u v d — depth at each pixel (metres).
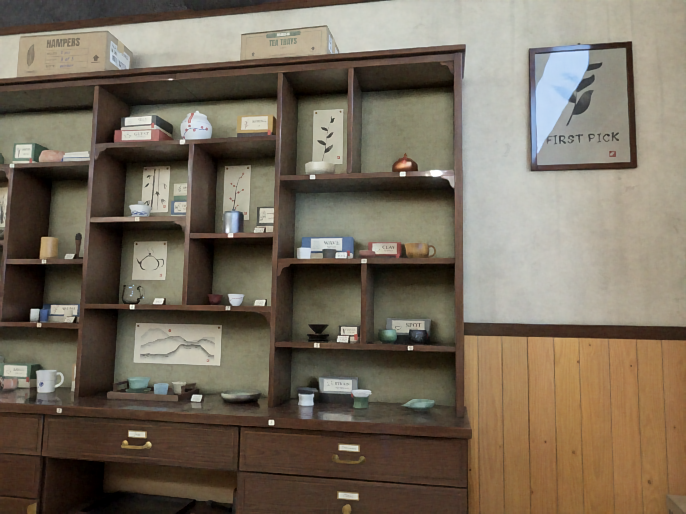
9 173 2.278
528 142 2.139
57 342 2.410
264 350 2.229
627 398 1.965
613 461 1.952
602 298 2.028
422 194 2.176
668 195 2.023
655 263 2.007
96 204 2.225
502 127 2.165
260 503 1.788
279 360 2.042
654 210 2.027
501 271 2.106
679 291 1.982
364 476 1.735
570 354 2.017
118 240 2.375
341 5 2.350
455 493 1.678
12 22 2.660
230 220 2.154
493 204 2.139
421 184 2.080
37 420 1.969
